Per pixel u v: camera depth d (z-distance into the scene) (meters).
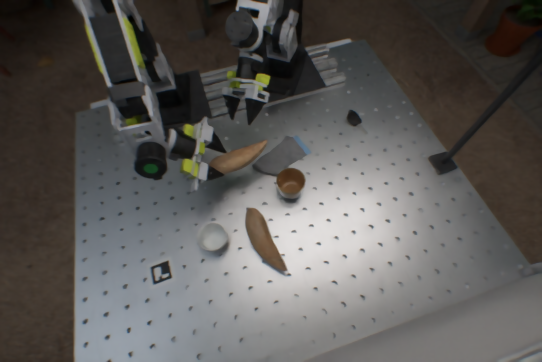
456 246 0.734
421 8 2.591
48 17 2.750
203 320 0.678
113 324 0.681
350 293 0.692
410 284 0.696
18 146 2.047
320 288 0.700
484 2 2.094
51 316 1.517
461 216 0.770
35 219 1.779
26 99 2.259
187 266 0.737
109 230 0.791
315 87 0.943
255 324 0.669
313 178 0.841
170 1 2.793
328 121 0.935
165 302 0.699
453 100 2.085
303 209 0.810
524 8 1.793
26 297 1.567
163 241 0.770
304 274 0.717
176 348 0.653
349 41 1.115
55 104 2.222
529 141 1.900
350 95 0.983
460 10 2.554
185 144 0.654
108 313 0.704
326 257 0.734
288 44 0.839
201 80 0.980
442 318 0.509
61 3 2.850
